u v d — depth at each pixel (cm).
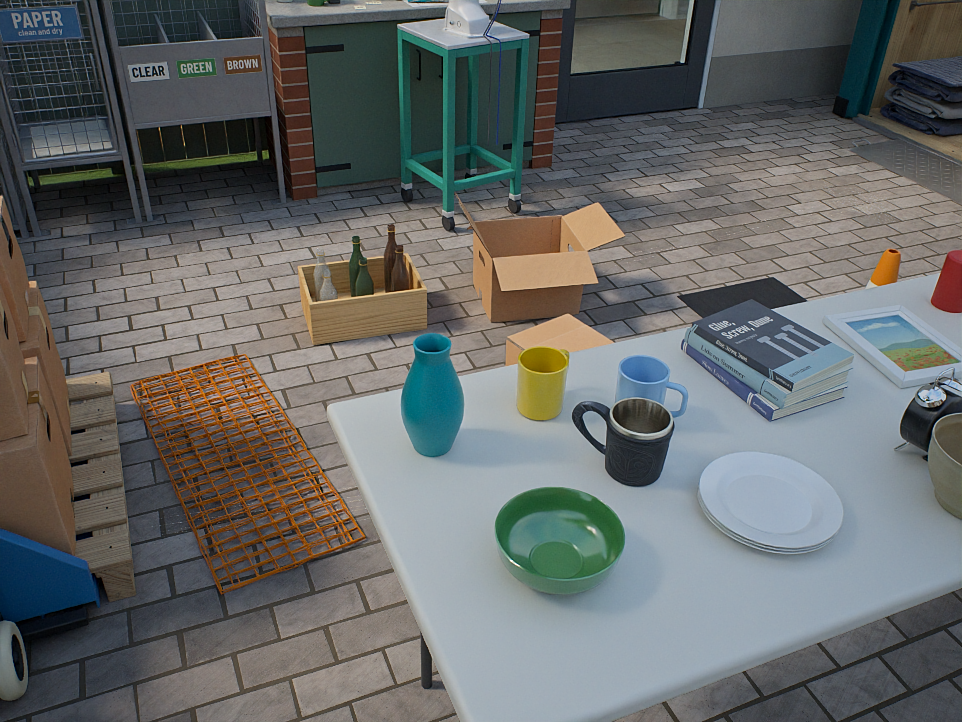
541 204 397.2
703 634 107.3
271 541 219.1
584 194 408.2
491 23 334.1
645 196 408.4
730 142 473.0
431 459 133.4
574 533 119.4
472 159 403.4
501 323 309.5
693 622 108.8
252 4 392.1
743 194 413.1
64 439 221.9
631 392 136.8
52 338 235.8
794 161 451.7
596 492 128.2
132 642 192.7
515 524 118.9
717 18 492.9
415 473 130.6
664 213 392.4
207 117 357.7
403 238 364.3
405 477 129.8
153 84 343.2
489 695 99.4
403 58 358.4
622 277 340.7
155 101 346.8
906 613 205.2
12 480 178.1
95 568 194.8
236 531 219.3
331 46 362.9
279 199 392.5
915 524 124.5
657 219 386.9
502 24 358.0
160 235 360.5
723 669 104.1
